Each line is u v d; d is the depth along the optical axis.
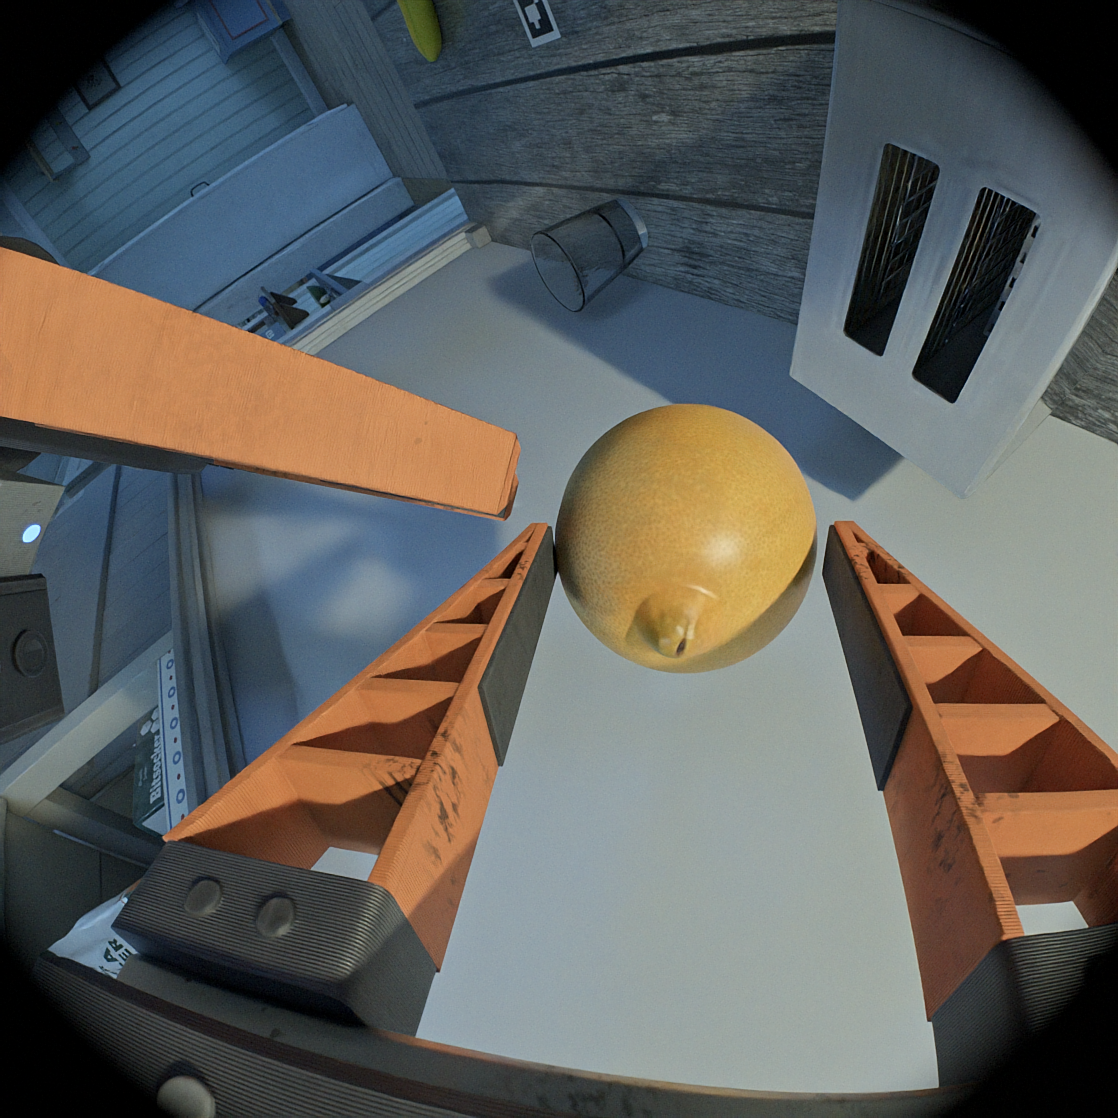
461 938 0.274
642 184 0.517
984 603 0.280
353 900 0.060
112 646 0.859
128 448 0.150
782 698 0.291
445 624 0.103
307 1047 0.053
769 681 0.300
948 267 0.196
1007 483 0.315
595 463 0.128
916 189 0.230
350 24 2.535
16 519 0.129
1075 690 0.238
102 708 0.594
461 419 0.097
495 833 0.303
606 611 0.121
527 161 0.650
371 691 0.090
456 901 0.080
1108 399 0.290
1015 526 0.298
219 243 3.282
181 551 0.589
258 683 0.448
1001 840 0.062
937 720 0.072
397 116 2.882
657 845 0.270
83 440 0.132
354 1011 0.053
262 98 3.504
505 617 0.103
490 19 0.514
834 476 0.366
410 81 0.740
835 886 0.232
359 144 3.388
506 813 0.308
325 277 1.951
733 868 0.252
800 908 0.232
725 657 0.122
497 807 0.312
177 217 3.094
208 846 0.072
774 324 0.489
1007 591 0.279
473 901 0.284
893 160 0.206
